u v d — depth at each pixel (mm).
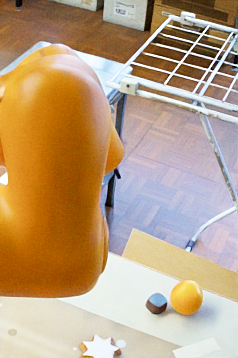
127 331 902
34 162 393
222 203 2350
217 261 2107
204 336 908
